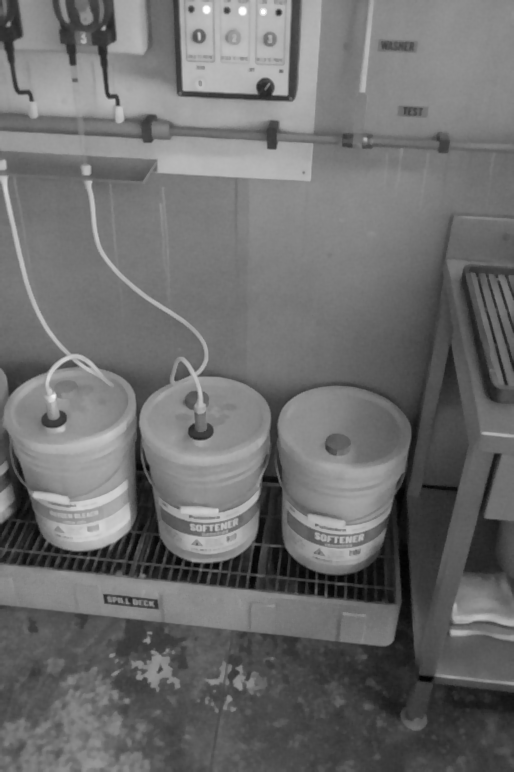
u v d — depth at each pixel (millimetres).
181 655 1833
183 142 1583
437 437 1965
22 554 1895
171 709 1719
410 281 1713
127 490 1876
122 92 1537
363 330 1803
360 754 1641
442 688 1772
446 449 1985
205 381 1873
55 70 1527
